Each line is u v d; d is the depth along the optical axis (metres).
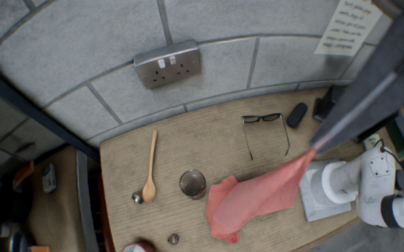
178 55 0.340
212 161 0.572
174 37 0.325
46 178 0.430
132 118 0.545
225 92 0.580
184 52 0.337
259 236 0.522
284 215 0.538
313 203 0.531
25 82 0.225
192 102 0.584
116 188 0.543
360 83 0.081
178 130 0.595
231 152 0.581
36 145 0.420
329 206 0.528
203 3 0.261
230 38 0.373
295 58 0.484
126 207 0.530
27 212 0.400
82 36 0.225
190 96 0.547
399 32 0.053
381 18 0.297
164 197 0.542
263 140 0.595
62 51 0.227
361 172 0.330
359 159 0.344
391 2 0.051
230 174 0.564
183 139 0.588
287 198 0.245
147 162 0.566
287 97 0.643
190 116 0.609
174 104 0.559
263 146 0.589
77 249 0.406
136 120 0.566
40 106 0.310
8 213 0.378
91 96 0.383
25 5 0.092
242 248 0.512
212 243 0.514
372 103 0.080
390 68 0.066
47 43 0.189
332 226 0.531
